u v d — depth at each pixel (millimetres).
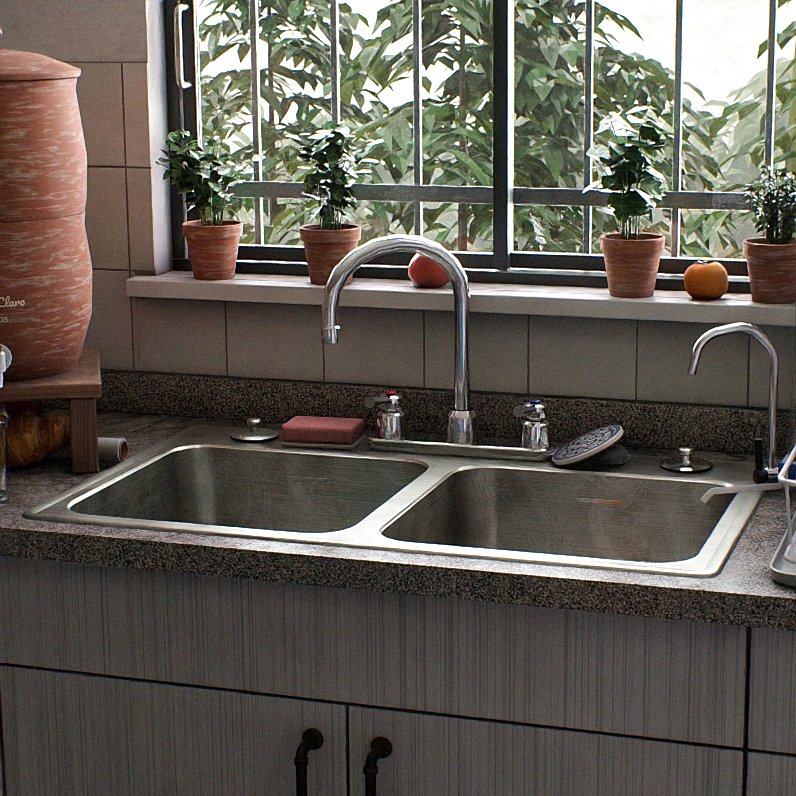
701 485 2387
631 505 2420
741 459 2497
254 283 2686
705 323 2520
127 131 2733
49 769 2305
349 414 2696
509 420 2621
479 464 2475
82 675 2264
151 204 2744
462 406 2519
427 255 2459
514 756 2104
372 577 2072
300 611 2153
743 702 2007
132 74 2713
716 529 2166
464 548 2101
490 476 2473
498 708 2098
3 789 2335
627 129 2496
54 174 2405
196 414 2773
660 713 2039
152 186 2741
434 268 2606
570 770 2086
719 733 2022
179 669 2219
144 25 2695
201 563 2136
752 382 2515
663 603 1971
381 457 2522
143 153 2732
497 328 2614
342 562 2080
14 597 2272
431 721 2128
